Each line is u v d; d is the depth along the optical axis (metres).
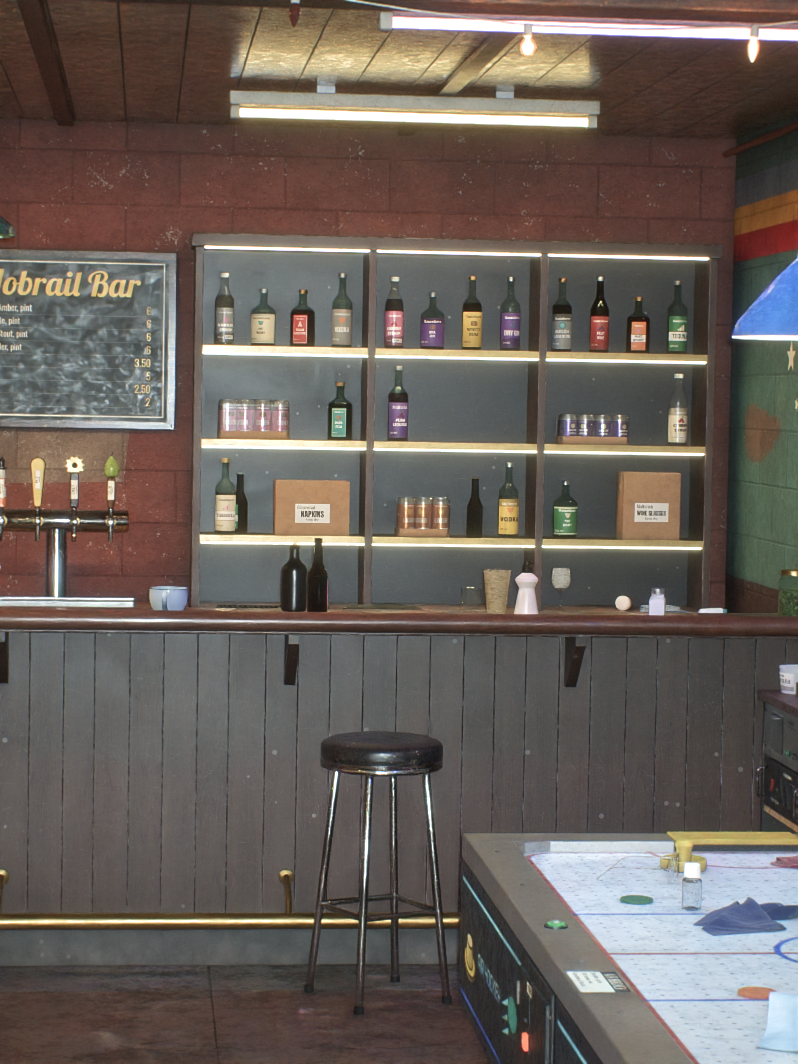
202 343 9.528
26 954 7.646
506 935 4.741
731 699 7.805
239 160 9.781
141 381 9.769
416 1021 7.053
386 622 7.424
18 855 7.619
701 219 9.968
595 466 9.967
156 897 7.667
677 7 5.704
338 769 7.168
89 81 8.469
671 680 7.783
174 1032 6.885
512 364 9.913
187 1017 7.052
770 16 5.786
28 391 9.729
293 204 9.810
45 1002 7.197
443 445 9.636
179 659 7.633
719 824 7.825
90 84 8.551
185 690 7.640
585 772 7.773
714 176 9.963
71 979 7.483
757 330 4.752
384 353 9.595
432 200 9.861
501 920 4.812
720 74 7.996
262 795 7.680
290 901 7.557
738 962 4.313
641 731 7.783
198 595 9.577
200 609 7.720
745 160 9.807
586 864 5.195
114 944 7.670
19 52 7.774
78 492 9.459
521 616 7.473
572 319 9.926
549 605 9.957
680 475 9.744
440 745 7.258
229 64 7.964
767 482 9.396
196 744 7.655
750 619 7.538
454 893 7.754
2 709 7.590
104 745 7.626
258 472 9.841
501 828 7.757
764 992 4.074
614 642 7.759
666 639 7.774
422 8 5.757
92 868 7.652
